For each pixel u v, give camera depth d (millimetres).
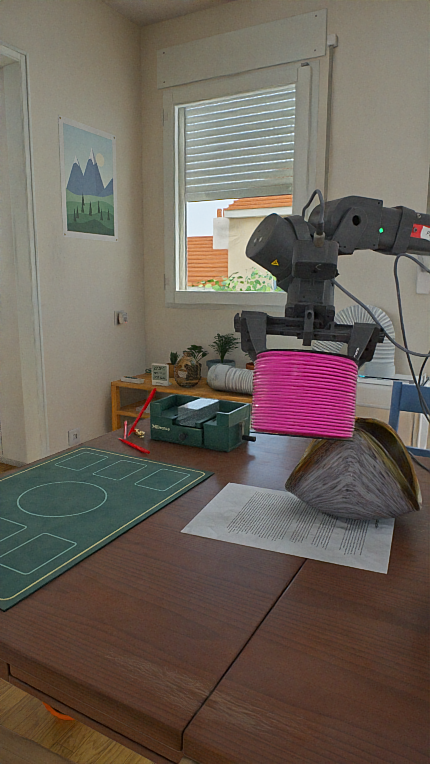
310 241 536
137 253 3033
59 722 1301
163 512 840
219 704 456
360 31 2310
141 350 3163
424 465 1059
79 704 563
